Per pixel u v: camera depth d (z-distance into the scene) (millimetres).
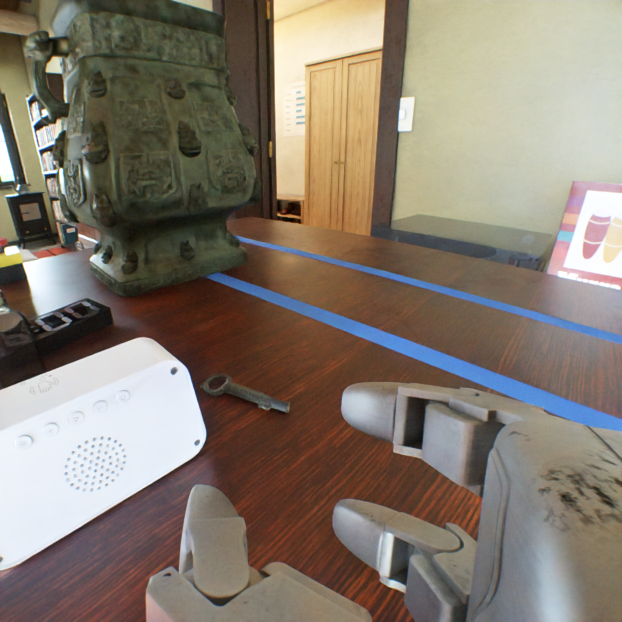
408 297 461
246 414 255
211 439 231
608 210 611
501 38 863
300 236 822
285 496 188
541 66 826
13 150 4031
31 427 141
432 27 973
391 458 211
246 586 55
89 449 163
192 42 419
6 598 131
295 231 879
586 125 805
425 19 977
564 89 810
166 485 194
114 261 519
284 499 187
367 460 211
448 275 549
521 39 832
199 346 349
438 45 982
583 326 372
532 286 502
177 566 150
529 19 803
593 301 444
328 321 397
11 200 4018
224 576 57
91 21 340
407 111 1125
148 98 400
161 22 385
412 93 1097
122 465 178
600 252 645
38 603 131
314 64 2939
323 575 147
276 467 208
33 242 4816
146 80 397
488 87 934
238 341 357
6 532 139
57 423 149
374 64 2574
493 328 373
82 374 172
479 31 893
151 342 207
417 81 1070
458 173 1093
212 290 495
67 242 4164
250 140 512
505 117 934
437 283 513
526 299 452
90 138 364
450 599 86
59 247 4392
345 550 157
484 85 940
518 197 989
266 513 178
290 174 4281
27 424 140
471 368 301
